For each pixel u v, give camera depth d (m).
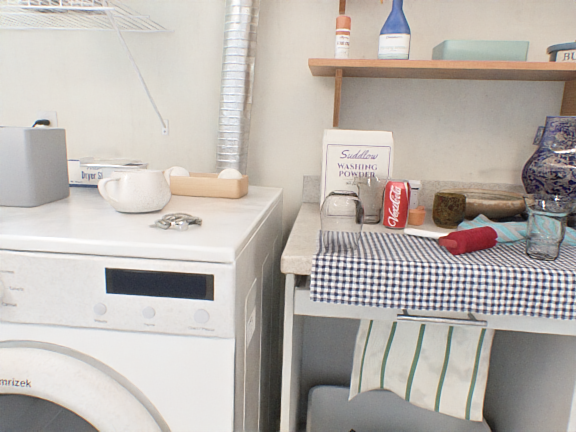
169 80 1.446
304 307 0.933
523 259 0.890
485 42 1.140
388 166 1.210
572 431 0.950
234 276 0.694
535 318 0.890
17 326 0.748
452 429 1.430
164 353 0.732
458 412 1.030
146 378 0.744
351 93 1.398
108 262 0.703
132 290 0.707
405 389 1.054
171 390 0.744
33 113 1.512
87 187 1.216
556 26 1.306
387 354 1.056
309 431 1.238
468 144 1.394
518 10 1.307
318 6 1.358
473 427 1.361
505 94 1.355
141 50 1.436
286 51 1.392
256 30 1.323
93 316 0.724
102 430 0.716
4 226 0.771
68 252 0.711
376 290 0.845
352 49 1.372
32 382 0.707
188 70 1.433
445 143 1.400
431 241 1.010
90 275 0.710
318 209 1.352
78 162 1.203
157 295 0.705
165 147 1.491
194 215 0.913
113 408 0.711
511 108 1.361
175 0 1.395
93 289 0.715
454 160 1.407
